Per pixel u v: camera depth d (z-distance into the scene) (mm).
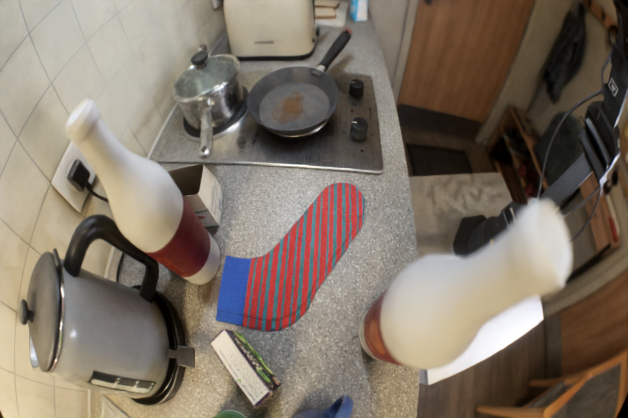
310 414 215
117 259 344
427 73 1330
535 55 880
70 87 202
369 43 662
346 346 285
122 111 353
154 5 360
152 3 351
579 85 589
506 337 383
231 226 375
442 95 1432
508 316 408
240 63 622
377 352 209
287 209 387
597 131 139
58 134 195
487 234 437
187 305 312
